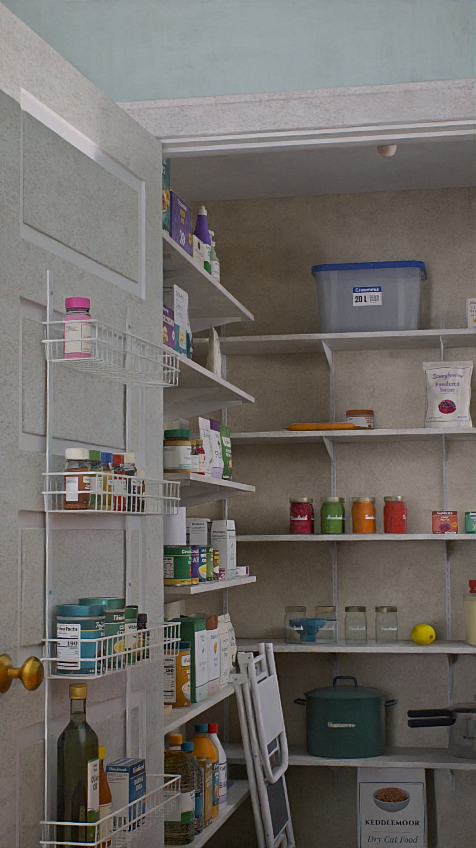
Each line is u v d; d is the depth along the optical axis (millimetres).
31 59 2339
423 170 4803
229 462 4382
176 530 4270
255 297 5142
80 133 2558
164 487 3819
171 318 3567
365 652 4618
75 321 2323
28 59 2327
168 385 2731
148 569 2846
